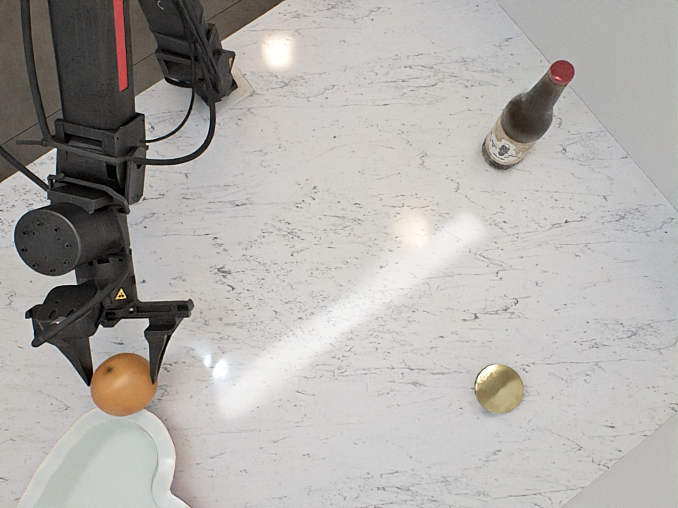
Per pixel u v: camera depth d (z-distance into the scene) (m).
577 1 0.716
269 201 0.797
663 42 0.642
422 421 0.744
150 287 0.774
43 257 0.490
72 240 0.483
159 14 0.605
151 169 0.805
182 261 0.781
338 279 0.778
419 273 0.780
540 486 0.730
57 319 0.483
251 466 0.732
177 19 0.606
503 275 0.780
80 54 0.470
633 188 0.804
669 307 0.773
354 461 0.734
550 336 0.765
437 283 0.777
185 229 0.789
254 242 0.786
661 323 0.769
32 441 0.736
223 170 0.805
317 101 0.825
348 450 0.736
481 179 0.805
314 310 0.770
